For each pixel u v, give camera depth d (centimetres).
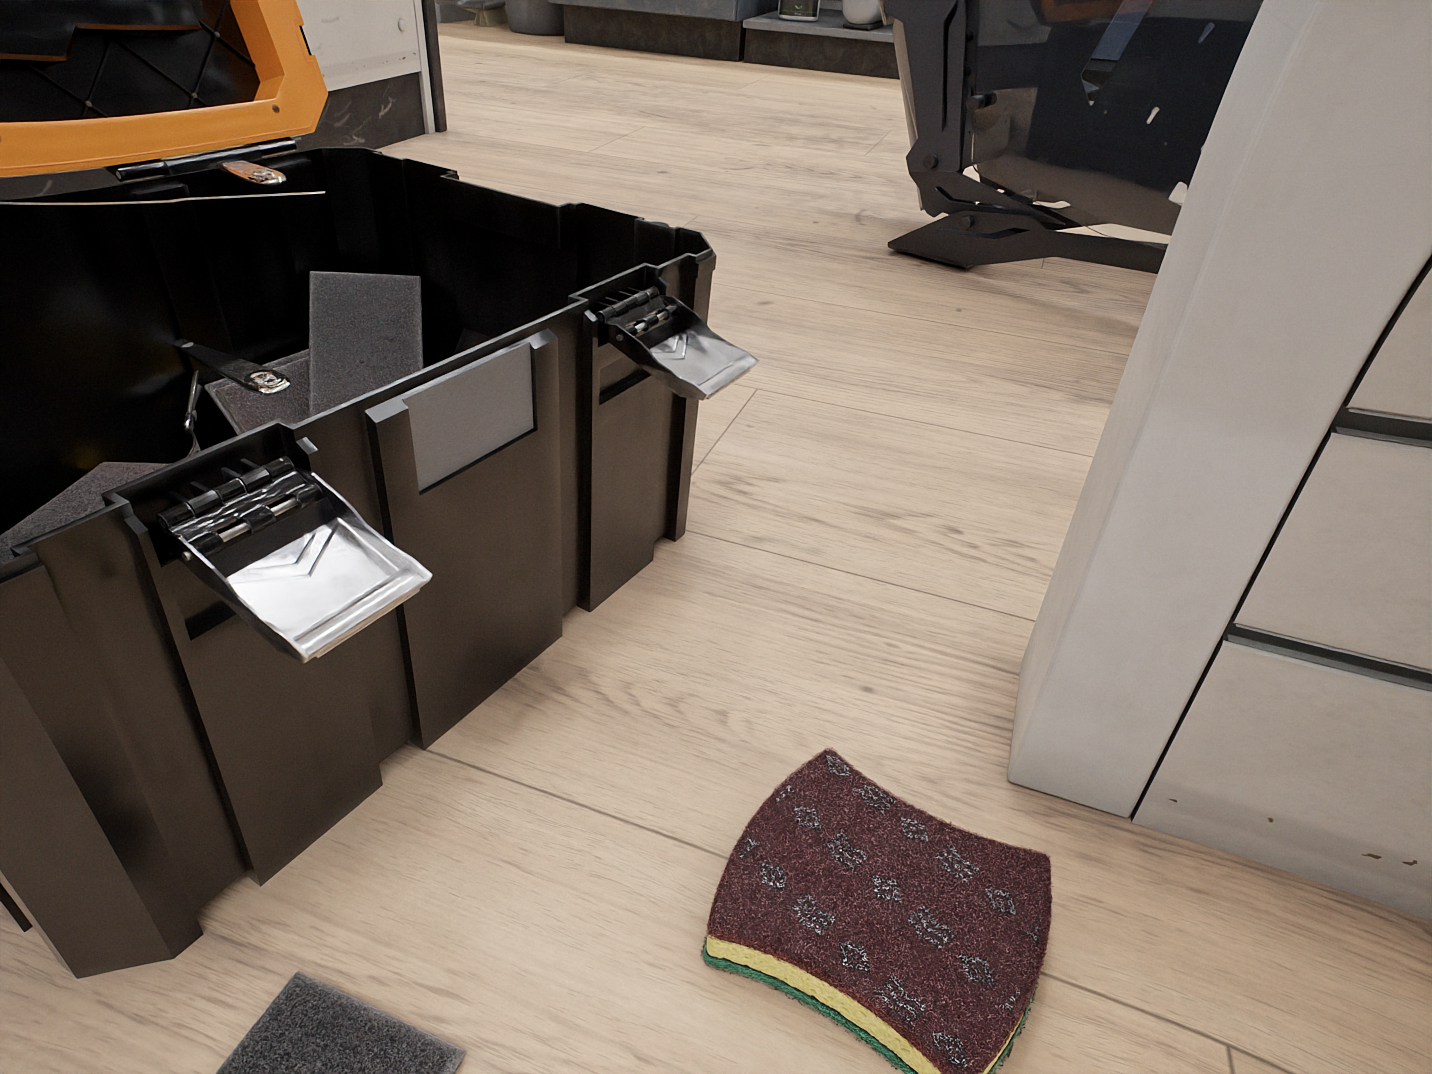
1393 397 31.9
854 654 54.9
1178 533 37.1
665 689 51.7
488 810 44.5
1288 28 29.4
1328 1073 36.9
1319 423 33.1
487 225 62.4
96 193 56.1
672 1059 35.4
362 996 36.9
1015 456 76.0
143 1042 35.3
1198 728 41.6
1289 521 35.3
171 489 31.2
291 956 38.1
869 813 42.4
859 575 61.5
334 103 138.7
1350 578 35.6
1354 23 27.6
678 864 42.5
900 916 38.1
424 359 74.3
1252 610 37.7
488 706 50.0
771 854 40.3
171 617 31.4
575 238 60.0
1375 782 39.9
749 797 45.8
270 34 64.1
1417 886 41.9
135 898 35.0
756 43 241.8
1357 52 27.8
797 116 189.2
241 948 38.3
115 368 60.2
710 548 63.2
